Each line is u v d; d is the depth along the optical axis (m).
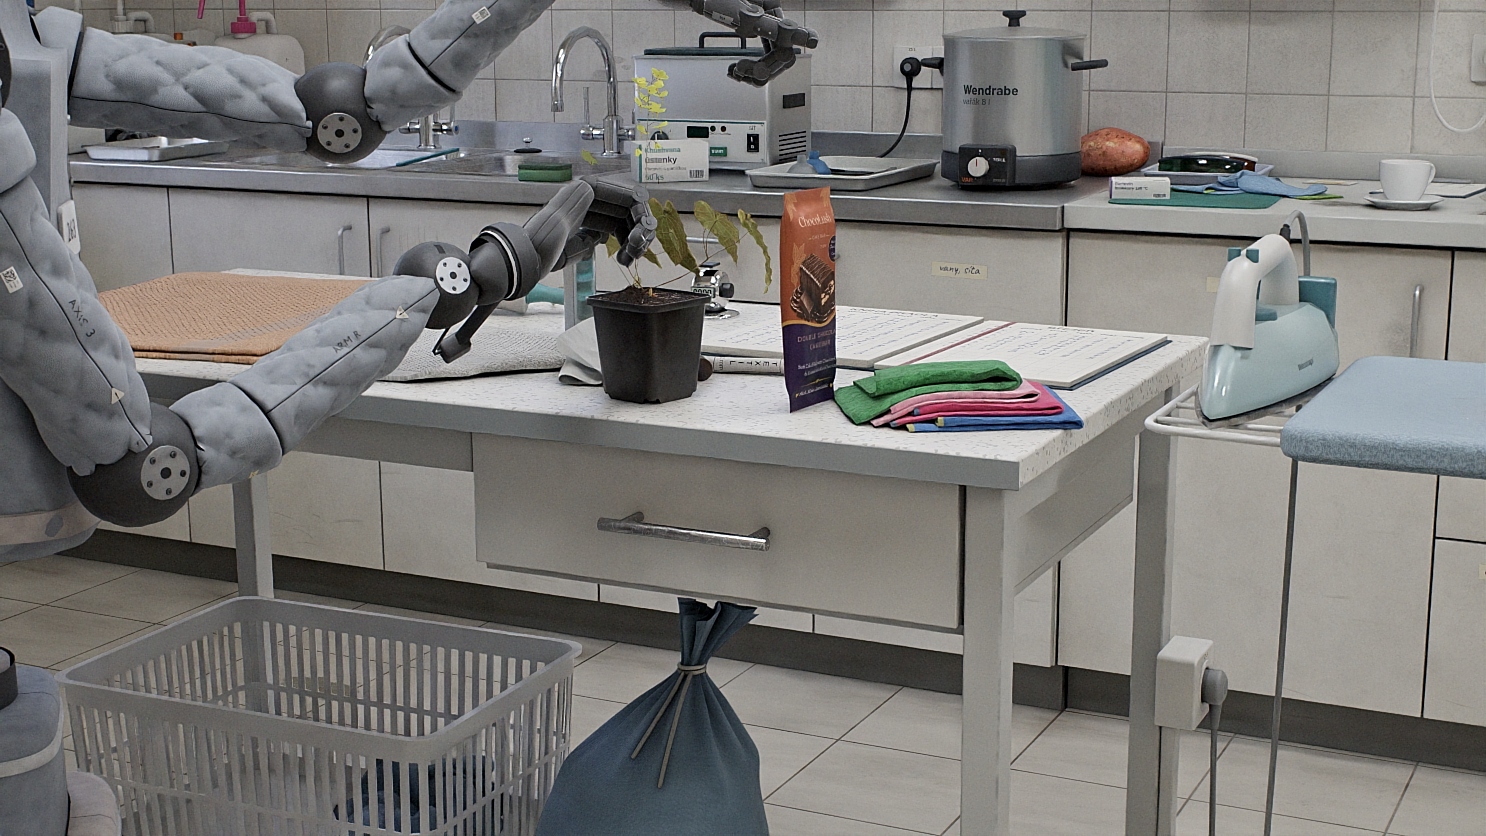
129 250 4.276
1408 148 3.697
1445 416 1.734
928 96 4.082
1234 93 3.815
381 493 4.113
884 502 1.770
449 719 2.644
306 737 2.294
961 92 3.558
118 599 4.301
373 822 2.284
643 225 1.778
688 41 4.293
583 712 3.623
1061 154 3.562
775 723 3.564
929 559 1.761
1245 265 1.813
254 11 4.775
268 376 1.563
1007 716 1.783
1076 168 3.596
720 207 3.616
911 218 3.460
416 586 4.197
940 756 3.409
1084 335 2.200
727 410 1.868
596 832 2.252
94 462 1.457
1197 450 3.365
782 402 1.902
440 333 2.257
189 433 1.506
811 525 1.806
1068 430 1.794
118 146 4.390
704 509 1.851
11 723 1.624
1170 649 2.256
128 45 1.830
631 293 1.893
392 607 4.236
